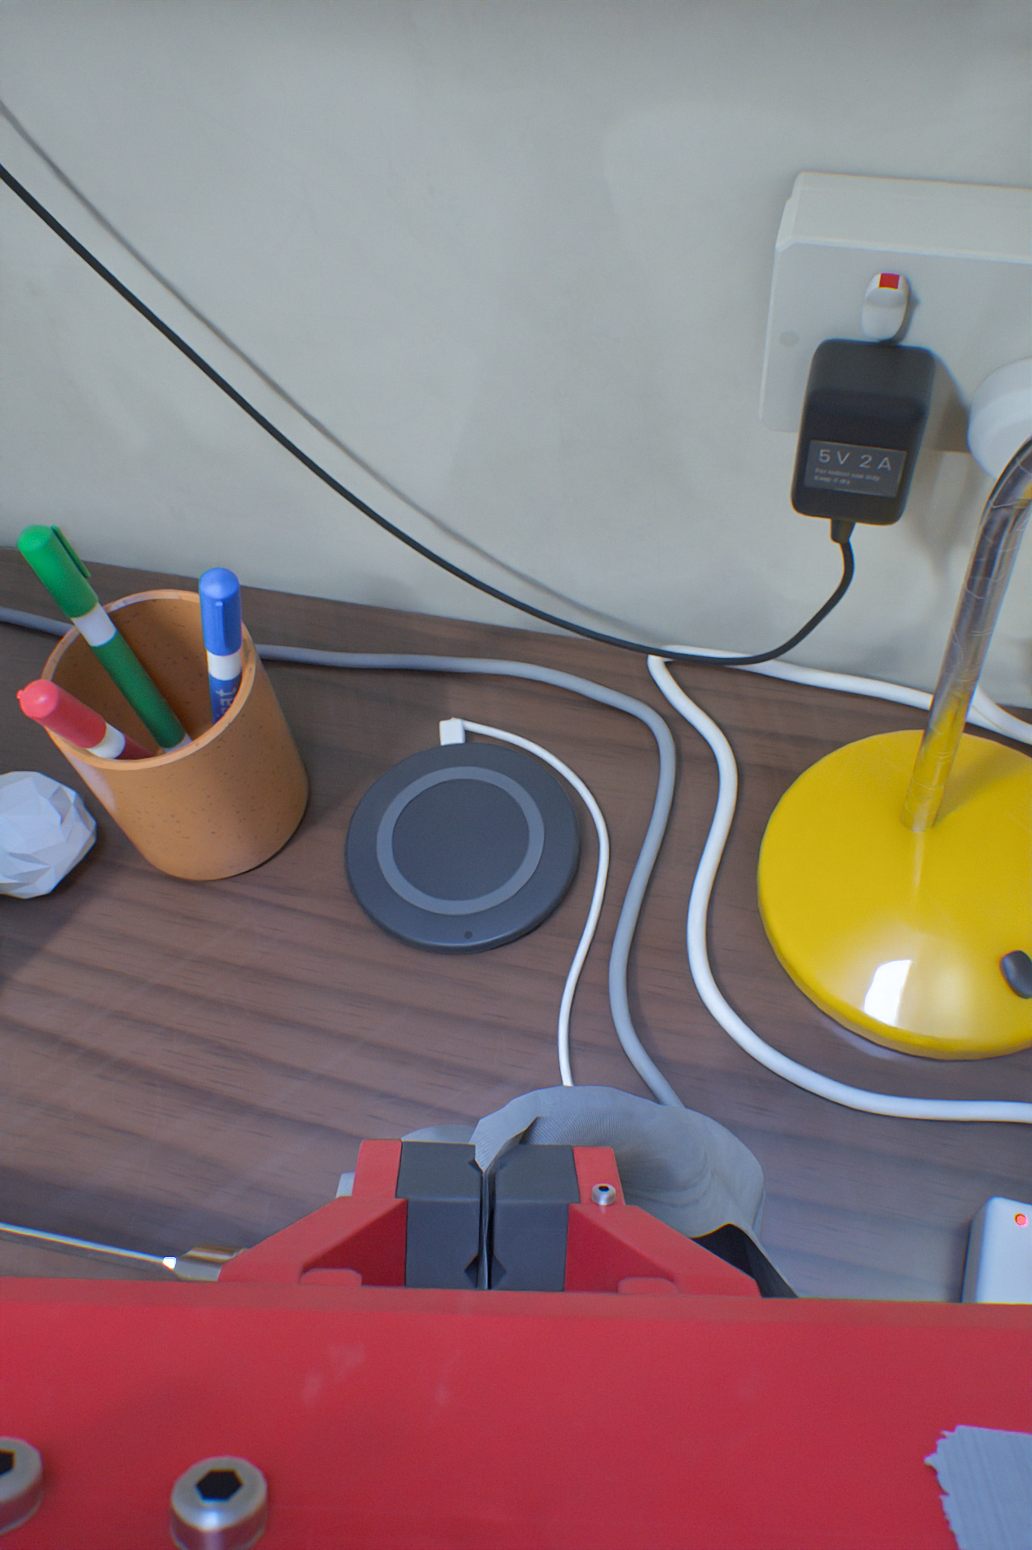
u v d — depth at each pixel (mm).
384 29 385
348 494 528
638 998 500
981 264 363
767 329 402
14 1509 84
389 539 597
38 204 448
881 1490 91
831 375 384
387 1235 143
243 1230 468
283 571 641
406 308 475
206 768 472
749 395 470
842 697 560
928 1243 446
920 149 375
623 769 551
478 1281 156
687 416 486
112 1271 465
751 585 560
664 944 510
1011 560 371
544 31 373
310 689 586
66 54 420
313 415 538
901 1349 107
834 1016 485
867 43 353
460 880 522
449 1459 92
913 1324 110
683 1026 493
